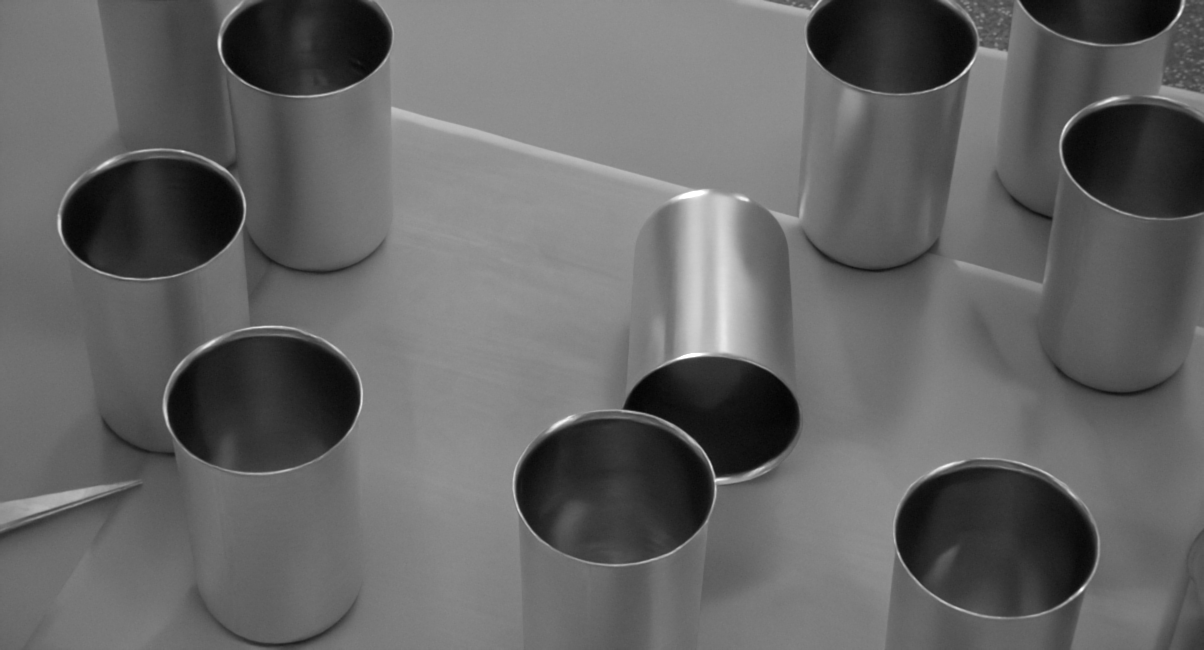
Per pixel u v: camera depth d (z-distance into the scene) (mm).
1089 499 1218
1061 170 1206
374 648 1158
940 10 1271
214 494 1089
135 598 1173
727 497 1215
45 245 1313
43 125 1368
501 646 1159
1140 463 1232
